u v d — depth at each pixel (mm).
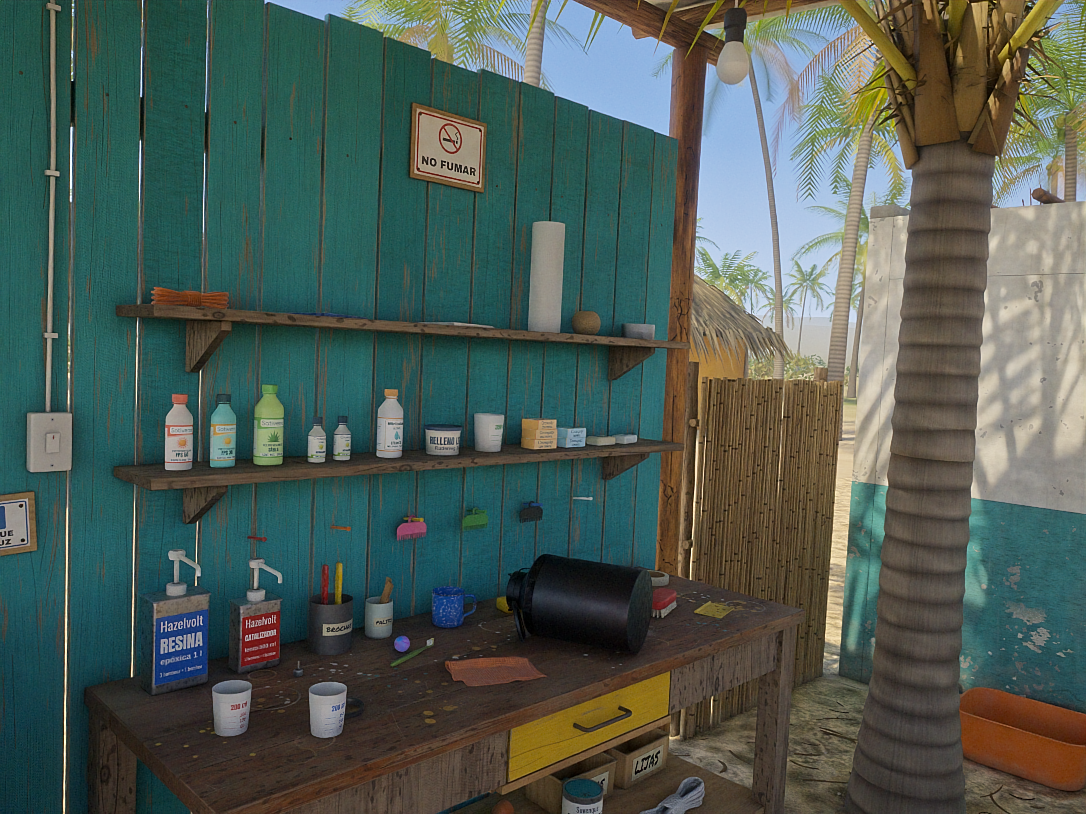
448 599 2167
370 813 1512
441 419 2289
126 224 1704
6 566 1603
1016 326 3763
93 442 1692
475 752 1676
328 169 2001
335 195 2019
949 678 2878
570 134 2543
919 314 2857
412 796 1575
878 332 4204
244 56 1843
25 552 1623
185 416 1696
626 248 2755
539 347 2523
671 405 2977
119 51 1670
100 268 1677
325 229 2007
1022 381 3749
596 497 2748
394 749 1505
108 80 1661
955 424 2820
